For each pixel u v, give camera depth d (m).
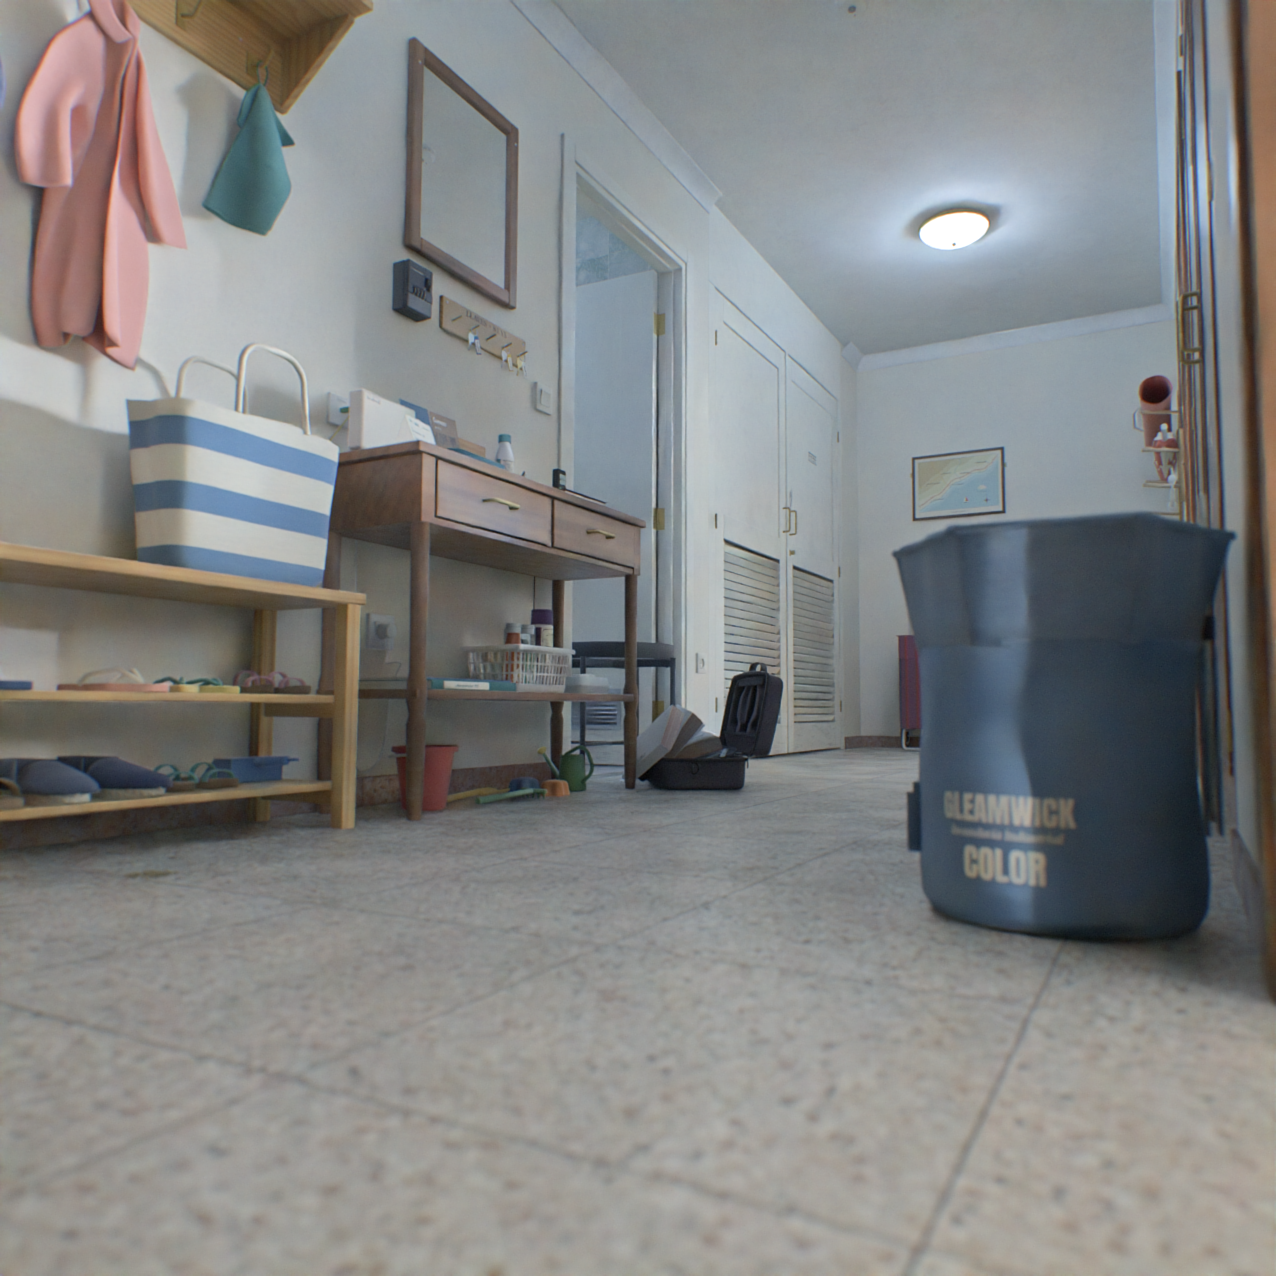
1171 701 1.024
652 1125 0.552
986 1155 0.518
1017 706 1.036
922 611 1.156
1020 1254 0.424
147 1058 0.655
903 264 4.831
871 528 6.045
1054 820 0.997
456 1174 0.494
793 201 4.236
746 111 3.600
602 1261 0.417
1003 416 5.710
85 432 1.745
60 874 1.365
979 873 1.040
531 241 3.005
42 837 1.647
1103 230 4.486
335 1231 0.440
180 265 1.925
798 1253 0.424
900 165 3.954
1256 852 1.067
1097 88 3.464
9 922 1.063
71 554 1.422
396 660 2.424
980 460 5.748
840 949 0.956
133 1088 0.604
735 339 4.452
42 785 1.426
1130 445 5.375
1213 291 1.518
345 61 2.337
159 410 1.653
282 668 2.113
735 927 1.049
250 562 1.774
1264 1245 0.433
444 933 1.016
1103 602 1.000
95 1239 0.434
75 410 1.730
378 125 2.429
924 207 4.283
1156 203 4.247
